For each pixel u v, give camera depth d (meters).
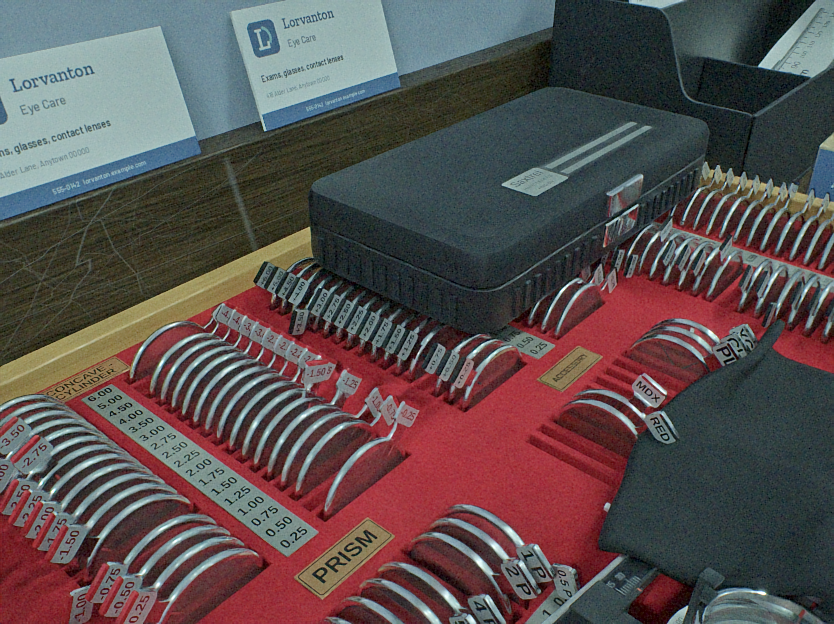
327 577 0.231
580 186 0.335
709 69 0.535
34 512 0.224
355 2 0.395
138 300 0.339
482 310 0.299
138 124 0.320
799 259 0.394
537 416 0.292
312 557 0.237
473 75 0.461
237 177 0.357
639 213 0.369
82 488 0.241
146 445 0.277
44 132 0.294
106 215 0.314
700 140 0.397
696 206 0.444
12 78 0.285
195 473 0.266
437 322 0.338
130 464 0.253
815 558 0.202
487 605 0.199
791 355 0.326
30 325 0.306
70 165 0.302
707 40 0.527
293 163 0.379
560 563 0.236
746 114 0.439
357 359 0.321
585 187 0.335
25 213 0.292
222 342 0.309
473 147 0.372
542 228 0.307
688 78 0.525
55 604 0.223
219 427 0.278
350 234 0.325
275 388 0.281
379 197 0.325
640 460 0.253
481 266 0.290
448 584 0.230
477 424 0.288
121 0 0.310
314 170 0.391
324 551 0.239
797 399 0.296
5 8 0.279
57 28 0.295
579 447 0.282
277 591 0.227
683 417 0.278
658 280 0.376
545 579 0.215
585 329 0.340
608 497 0.259
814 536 0.210
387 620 0.202
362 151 0.413
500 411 0.295
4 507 0.231
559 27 0.490
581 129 0.393
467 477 0.266
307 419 0.296
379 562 0.236
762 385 0.303
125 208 0.319
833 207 0.421
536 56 0.504
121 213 0.319
